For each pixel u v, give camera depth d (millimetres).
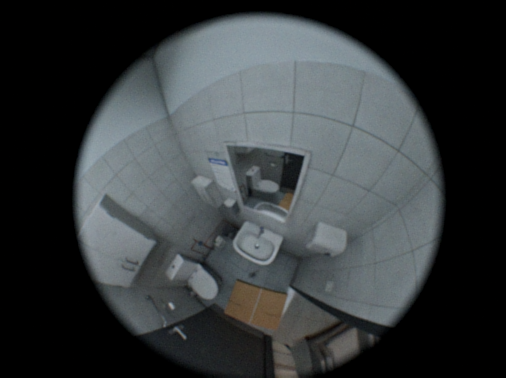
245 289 1126
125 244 250
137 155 351
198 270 1040
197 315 527
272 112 261
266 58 112
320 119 208
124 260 215
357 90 83
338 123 186
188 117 404
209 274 1038
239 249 937
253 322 746
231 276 1341
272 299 999
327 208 448
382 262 169
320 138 253
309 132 258
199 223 1233
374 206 269
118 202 275
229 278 1316
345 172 279
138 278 365
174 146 622
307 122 237
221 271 1394
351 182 288
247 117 310
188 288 1088
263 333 618
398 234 140
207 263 1477
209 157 620
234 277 1331
